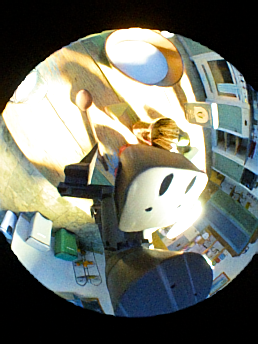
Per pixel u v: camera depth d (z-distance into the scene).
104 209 0.107
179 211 0.060
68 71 0.166
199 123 0.363
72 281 0.784
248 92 0.477
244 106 0.682
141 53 0.167
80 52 0.136
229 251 1.203
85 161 0.128
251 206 1.500
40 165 0.264
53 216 1.160
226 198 1.895
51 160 0.278
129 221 0.051
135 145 0.053
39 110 0.187
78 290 0.689
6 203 0.668
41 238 0.766
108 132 0.325
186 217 0.431
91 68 0.192
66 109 0.232
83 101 0.241
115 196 0.069
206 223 1.753
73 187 0.114
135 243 0.088
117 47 0.137
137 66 0.191
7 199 0.672
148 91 0.302
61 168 0.307
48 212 1.099
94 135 0.296
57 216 1.190
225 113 1.107
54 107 0.210
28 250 0.580
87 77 0.206
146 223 0.057
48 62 0.104
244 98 0.576
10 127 0.143
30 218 0.977
